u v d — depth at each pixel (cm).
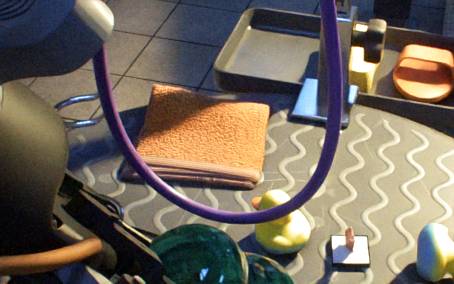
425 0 225.0
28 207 22.3
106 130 69.0
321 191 64.1
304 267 57.1
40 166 22.6
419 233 56.0
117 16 206.5
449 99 86.4
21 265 21.7
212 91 180.6
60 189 27.8
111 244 26.8
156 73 185.3
